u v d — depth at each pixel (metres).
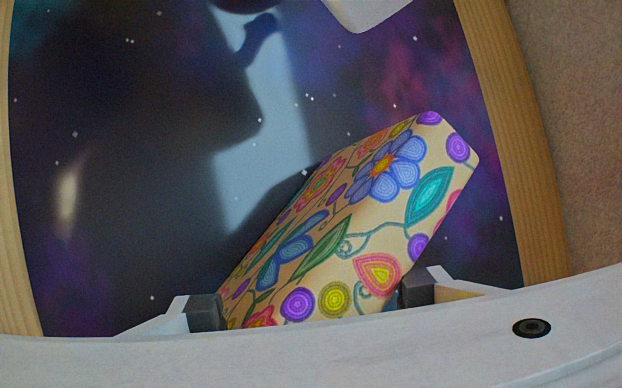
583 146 0.300
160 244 0.221
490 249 0.289
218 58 0.244
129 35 0.228
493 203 0.295
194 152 0.233
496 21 0.324
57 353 0.095
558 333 0.082
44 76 0.210
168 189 0.226
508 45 0.324
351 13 0.148
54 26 0.214
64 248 0.205
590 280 0.101
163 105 0.231
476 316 0.096
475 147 0.295
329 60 0.267
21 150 0.202
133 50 0.228
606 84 0.269
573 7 0.277
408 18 0.291
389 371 0.082
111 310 0.209
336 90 0.265
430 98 0.288
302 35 0.263
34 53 0.209
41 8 0.212
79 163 0.212
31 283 0.196
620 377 0.063
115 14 0.227
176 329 0.134
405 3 0.164
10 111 0.202
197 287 0.225
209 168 0.235
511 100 0.316
